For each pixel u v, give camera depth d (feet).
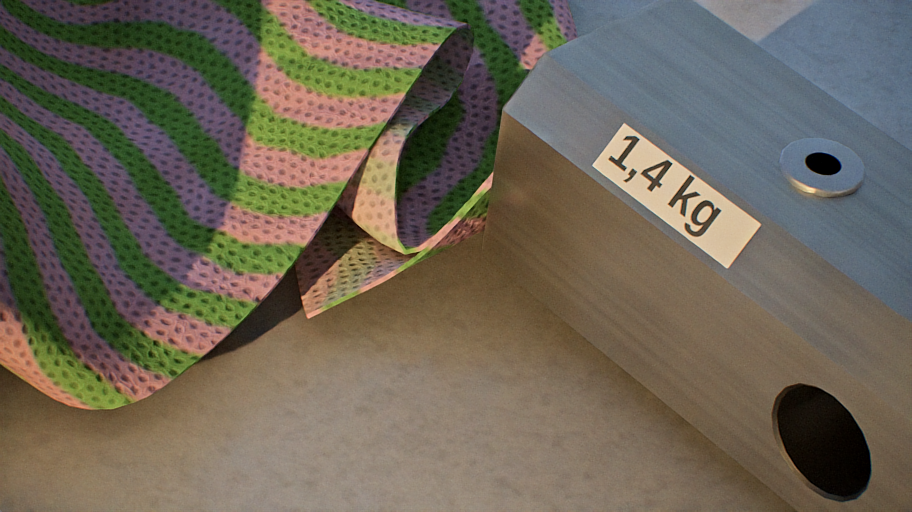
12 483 1.278
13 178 1.329
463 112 1.518
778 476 1.284
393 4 1.560
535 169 1.338
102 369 1.294
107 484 1.284
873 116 1.589
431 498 1.300
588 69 1.330
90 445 1.304
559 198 1.332
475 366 1.378
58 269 1.305
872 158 1.297
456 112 1.518
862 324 1.214
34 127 1.400
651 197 1.284
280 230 1.390
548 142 1.321
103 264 1.335
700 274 1.267
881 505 1.231
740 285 1.249
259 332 1.381
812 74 1.616
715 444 1.352
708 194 1.269
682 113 1.309
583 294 1.350
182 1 1.519
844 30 1.657
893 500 1.223
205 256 1.374
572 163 1.312
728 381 1.284
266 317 1.390
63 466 1.291
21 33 1.475
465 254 1.448
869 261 1.235
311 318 1.394
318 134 1.432
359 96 1.446
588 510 1.306
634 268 1.307
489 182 1.386
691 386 1.309
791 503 1.284
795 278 1.237
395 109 1.435
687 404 1.318
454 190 1.475
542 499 1.308
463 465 1.321
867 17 1.671
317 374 1.361
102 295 1.318
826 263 1.231
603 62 1.336
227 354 1.365
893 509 1.226
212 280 1.362
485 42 1.548
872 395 1.204
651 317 1.312
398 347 1.383
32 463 1.290
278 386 1.351
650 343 1.322
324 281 1.396
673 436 1.353
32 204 1.328
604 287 1.333
